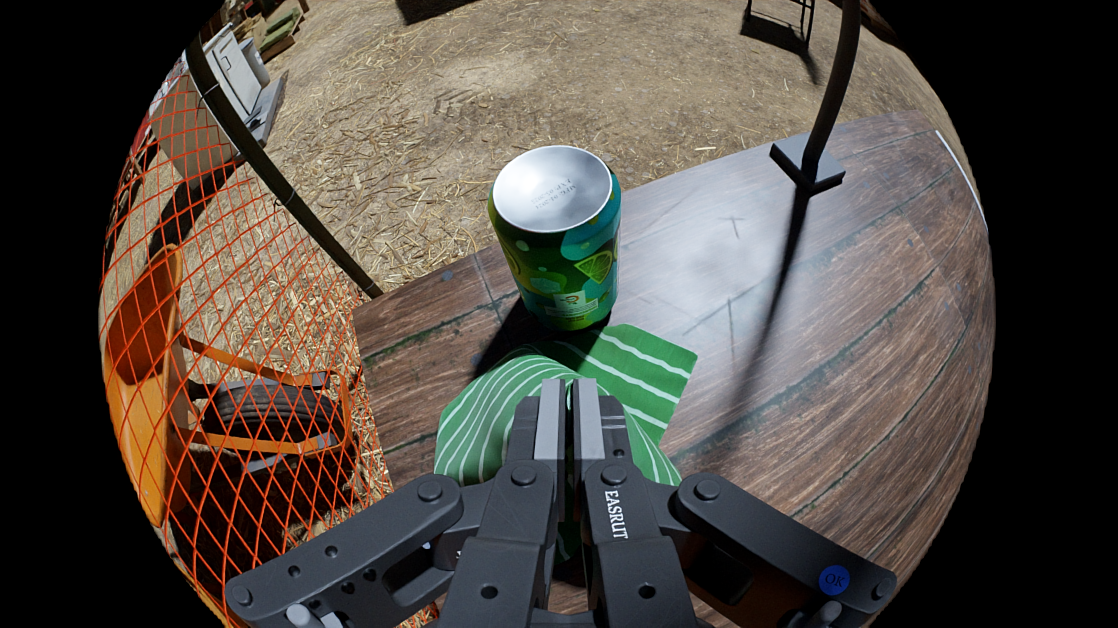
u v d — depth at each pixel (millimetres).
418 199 1346
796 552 53
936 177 304
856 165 319
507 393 174
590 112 1441
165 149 1299
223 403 647
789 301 268
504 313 293
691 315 274
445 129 1508
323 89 1934
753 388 246
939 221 277
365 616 57
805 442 224
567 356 265
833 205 300
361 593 56
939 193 293
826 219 295
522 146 1395
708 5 1897
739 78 1483
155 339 731
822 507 202
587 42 1714
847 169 317
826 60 1573
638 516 67
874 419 218
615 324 279
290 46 2682
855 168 317
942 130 1324
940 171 308
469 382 273
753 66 1528
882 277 264
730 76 1492
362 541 61
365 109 1702
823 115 262
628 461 81
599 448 87
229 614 360
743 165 329
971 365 205
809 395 236
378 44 2102
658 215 314
